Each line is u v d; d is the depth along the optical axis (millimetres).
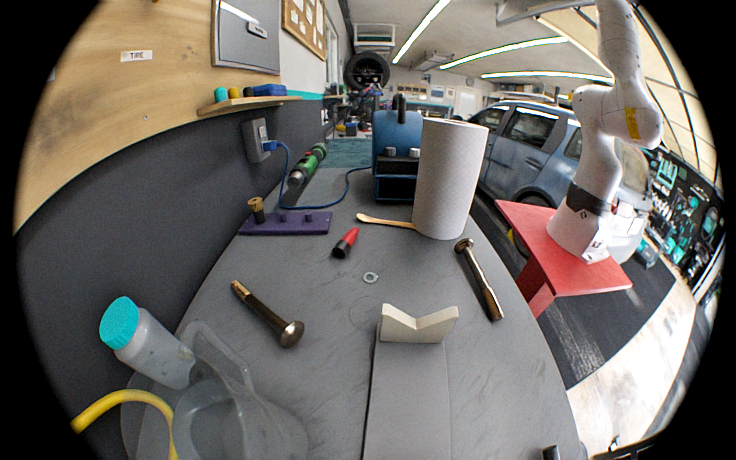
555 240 350
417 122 486
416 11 1525
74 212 60
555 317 1055
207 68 228
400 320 198
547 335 958
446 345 228
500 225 2056
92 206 88
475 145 290
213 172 341
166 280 219
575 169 975
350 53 3084
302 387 184
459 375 193
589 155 239
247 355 207
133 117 118
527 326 233
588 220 272
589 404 453
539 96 3762
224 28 206
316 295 296
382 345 227
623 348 609
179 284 248
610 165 199
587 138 235
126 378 91
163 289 210
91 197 85
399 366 204
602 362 629
